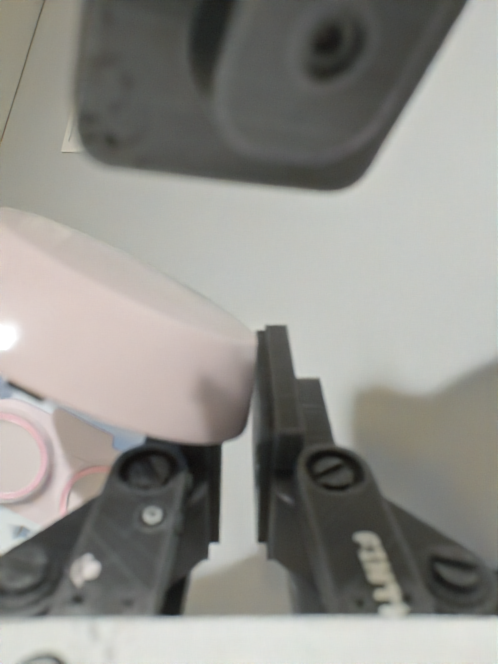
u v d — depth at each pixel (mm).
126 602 65
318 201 302
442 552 76
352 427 265
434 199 251
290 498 87
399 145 269
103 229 479
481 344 226
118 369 74
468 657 53
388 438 250
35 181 613
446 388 234
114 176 479
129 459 87
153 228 421
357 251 278
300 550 89
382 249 267
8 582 70
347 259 282
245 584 299
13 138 689
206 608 318
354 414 265
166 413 77
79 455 142
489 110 238
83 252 96
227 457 324
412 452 240
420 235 253
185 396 80
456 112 249
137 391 75
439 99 257
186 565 91
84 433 141
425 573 75
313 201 305
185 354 81
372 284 268
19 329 72
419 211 256
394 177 268
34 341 72
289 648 53
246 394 94
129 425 74
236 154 54
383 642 54
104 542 72
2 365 70
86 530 73
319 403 109
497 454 215
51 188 577
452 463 227
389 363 255
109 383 73
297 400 96
